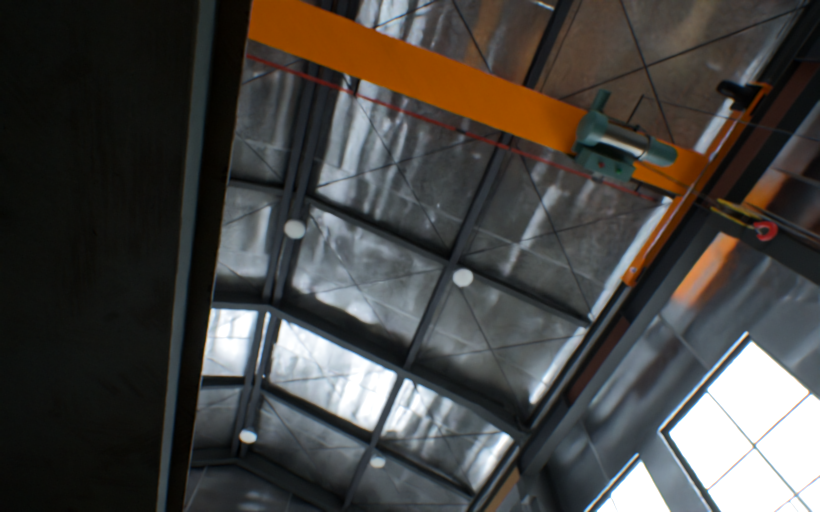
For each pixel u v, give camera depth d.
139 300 0.496
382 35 4.629
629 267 6.368
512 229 7.590
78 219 0.445
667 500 5.345
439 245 8.092
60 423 0.591
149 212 0.443
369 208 8.196
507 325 8.347
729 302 5.293
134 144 0.409
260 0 4.444
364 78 4.835
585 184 6.970
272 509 11.133
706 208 5.417
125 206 0.439
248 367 10.272
